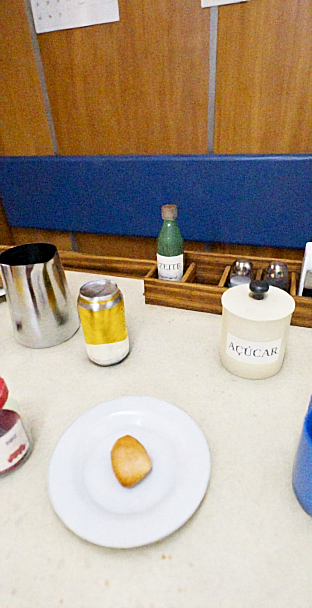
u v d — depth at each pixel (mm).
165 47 1015
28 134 1320
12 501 352
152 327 598
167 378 489
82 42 1088
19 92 1247
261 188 1078
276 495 340
